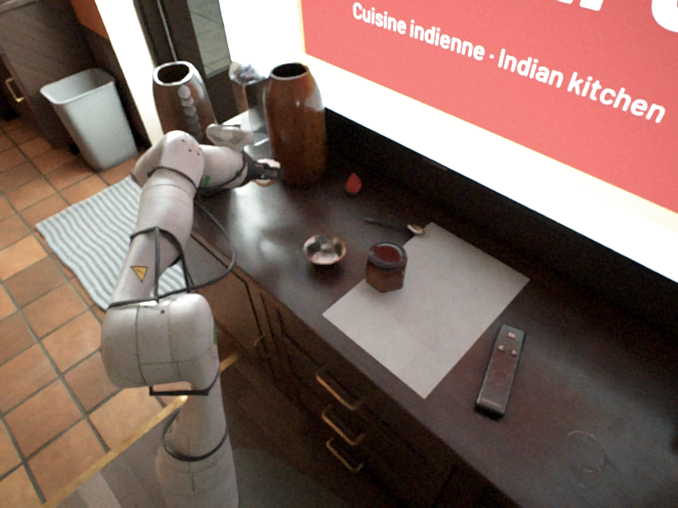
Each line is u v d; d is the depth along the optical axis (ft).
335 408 3.514
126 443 4.539
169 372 1.468
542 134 2.274
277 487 3.315
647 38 1.728
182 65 3.149
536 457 2.152
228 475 1.835
